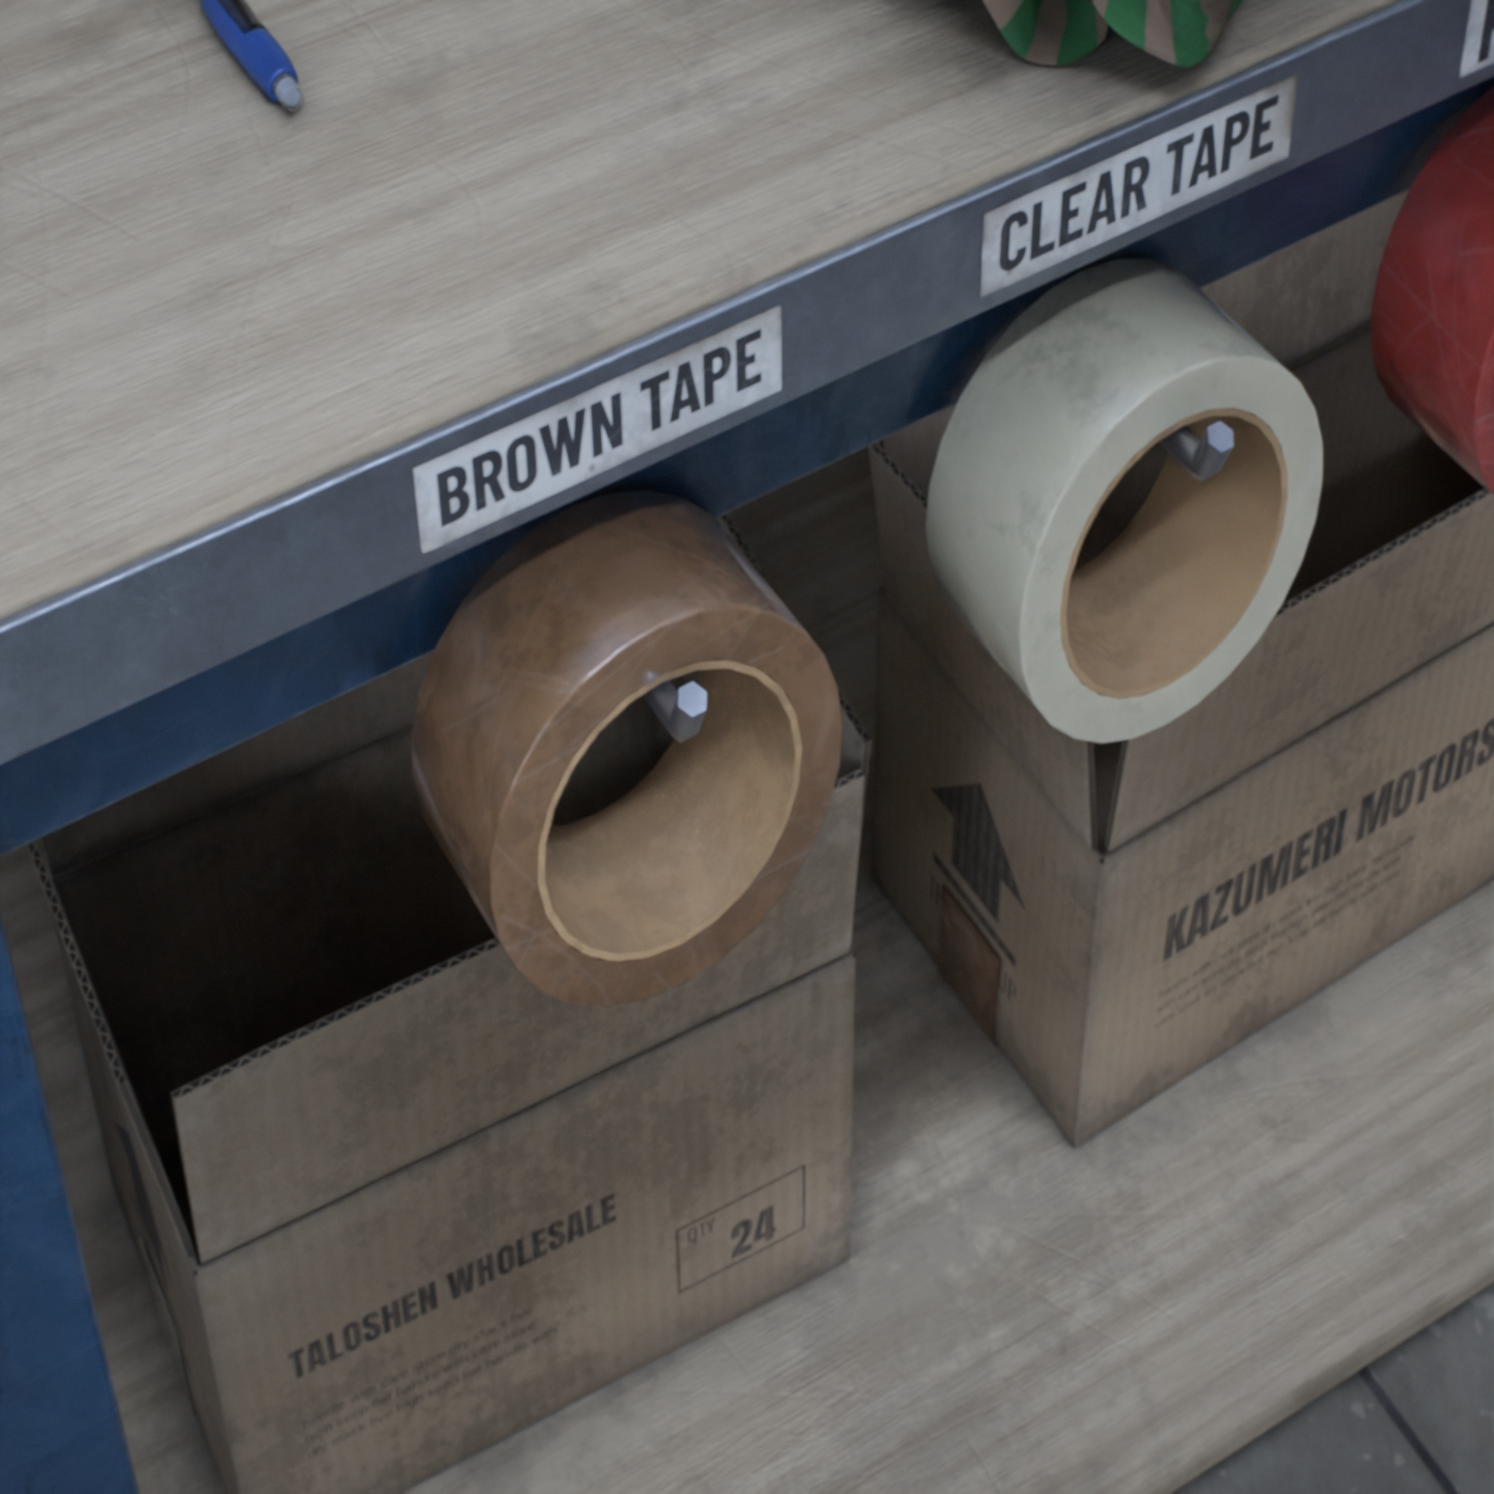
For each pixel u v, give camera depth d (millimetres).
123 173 722
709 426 707
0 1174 747
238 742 719
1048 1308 1316
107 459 655
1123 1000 1323
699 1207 1251
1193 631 819
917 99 737
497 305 688
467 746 712
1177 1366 1297
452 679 720
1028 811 1297
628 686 701
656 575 710
